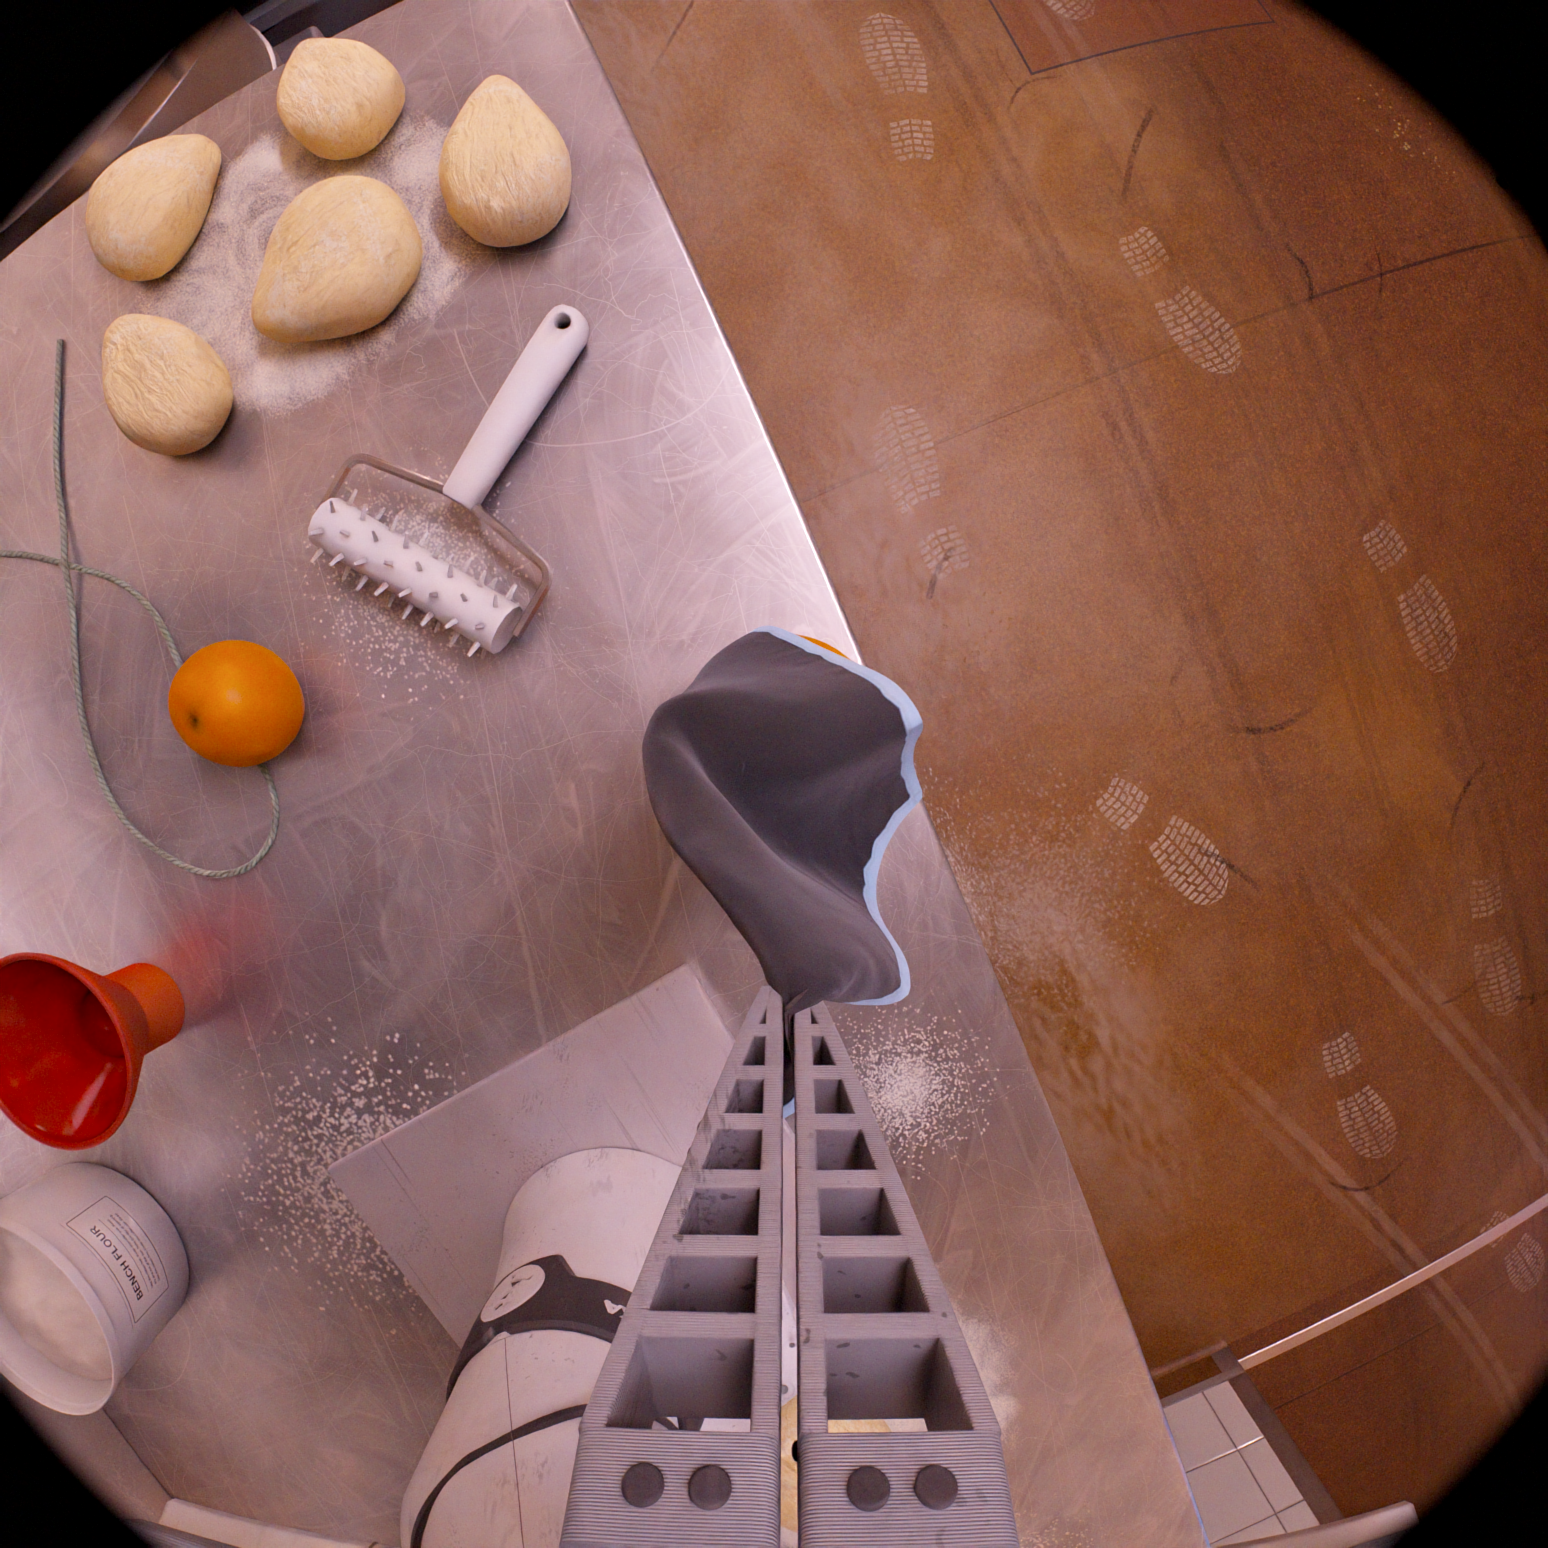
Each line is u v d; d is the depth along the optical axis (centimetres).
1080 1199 51.4
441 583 43.6
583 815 48.8
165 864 49.4
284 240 40.7
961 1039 50.2
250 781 48.7
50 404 46.1
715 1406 10.2
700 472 46.6
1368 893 140.3
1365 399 130.6
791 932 17.2
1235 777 138.2
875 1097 50.7
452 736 48.4
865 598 135.3
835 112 126.2
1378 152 125.1
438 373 46.0
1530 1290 150.1
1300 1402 152.5
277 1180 51.7
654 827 48.9
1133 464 132.5
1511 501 132.1
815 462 132.9
